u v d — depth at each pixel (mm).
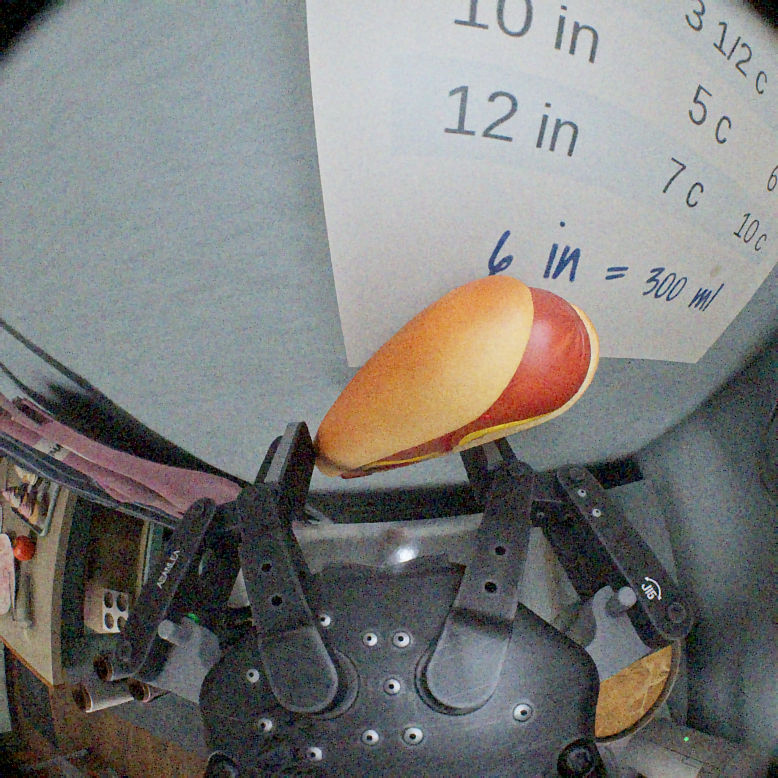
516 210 66
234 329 151
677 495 348
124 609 569
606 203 61
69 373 154
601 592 50
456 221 69
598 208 62
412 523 370
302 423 114
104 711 486
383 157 53
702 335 107
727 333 165
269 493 80
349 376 200
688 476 328
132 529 731
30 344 115
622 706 170
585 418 293
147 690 278
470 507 705
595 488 70
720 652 166
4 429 113
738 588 183
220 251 108
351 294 87
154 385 186
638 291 88
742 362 208
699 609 241
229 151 72
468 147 52
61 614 287
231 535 75
